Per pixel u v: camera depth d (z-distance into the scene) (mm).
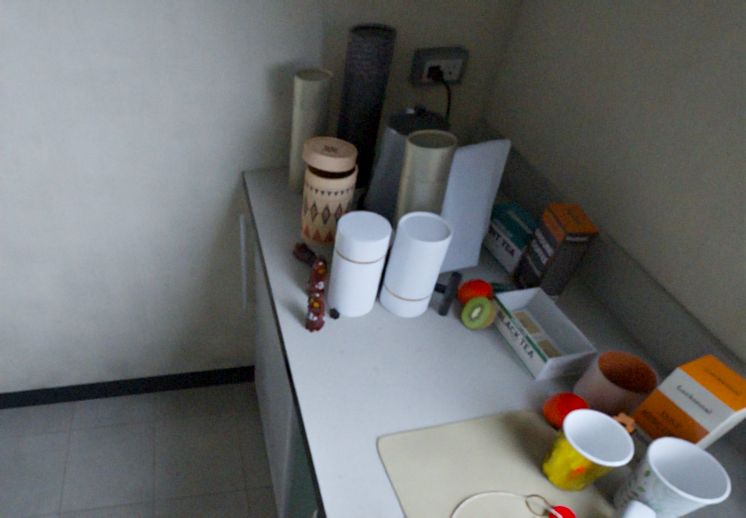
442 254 806
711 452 707
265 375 1486
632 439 676
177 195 1309
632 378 745
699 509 651
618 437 631
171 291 1549
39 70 1053
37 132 1146
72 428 1801
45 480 1664
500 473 688
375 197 1045
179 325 1662
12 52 1022
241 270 1523
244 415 1827
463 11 1074
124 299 1548
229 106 1158
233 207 1357
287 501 1400
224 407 1852
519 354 821
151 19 1011
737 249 698
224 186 1308
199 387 1917
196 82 1111
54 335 1623
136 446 1746
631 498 621
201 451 1728
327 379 807
